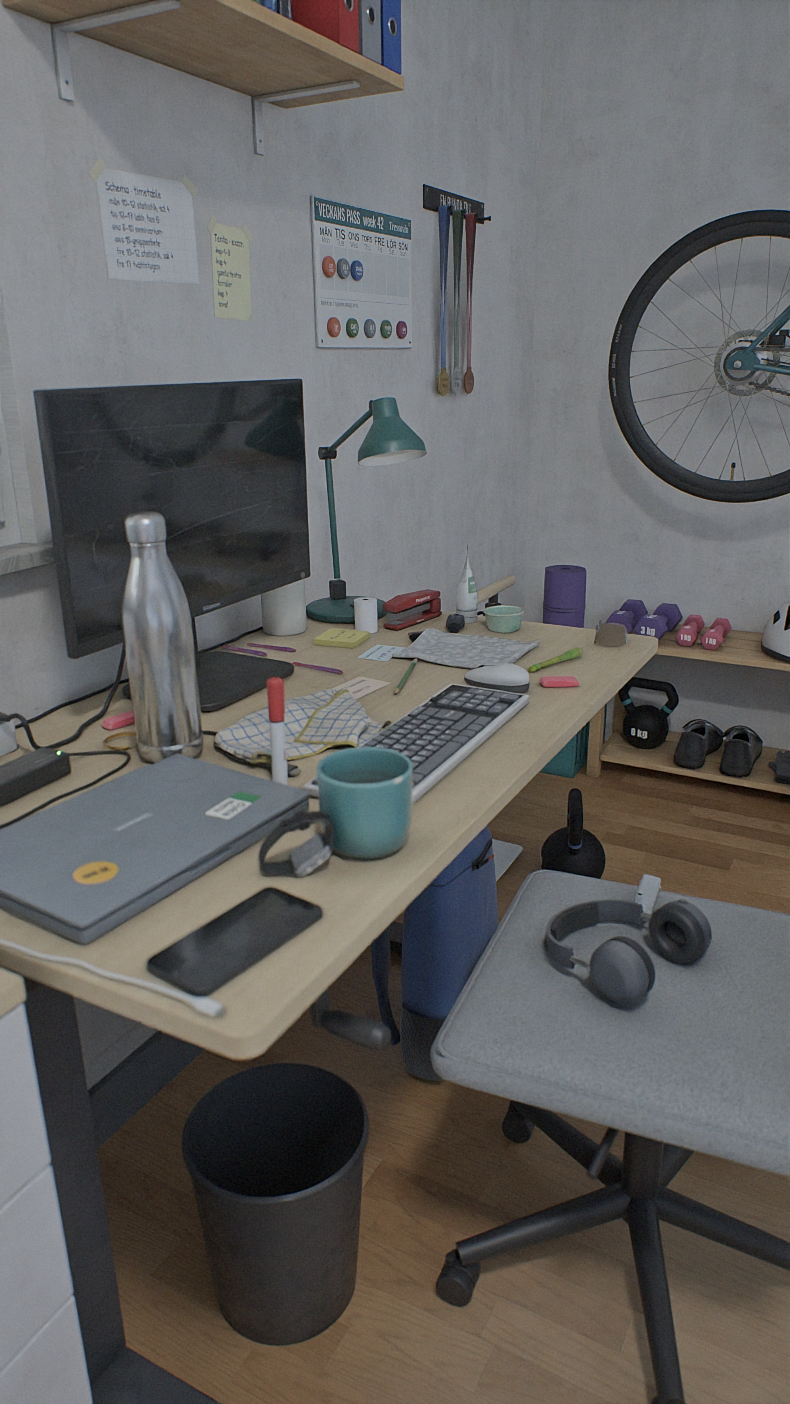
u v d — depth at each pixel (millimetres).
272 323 1778
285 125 1725
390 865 942
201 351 1621
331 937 826
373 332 2055
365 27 1479
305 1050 1768
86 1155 1081
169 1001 746
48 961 798
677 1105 1006
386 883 909
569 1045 1083
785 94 2405
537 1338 1244
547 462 2984
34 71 1260
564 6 2580
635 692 3074
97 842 944
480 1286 1314
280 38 1337
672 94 2522
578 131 2657
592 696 1401
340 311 1952
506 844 2454
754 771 2739
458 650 1611
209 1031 718
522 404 2892
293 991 756
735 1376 1194
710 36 2443
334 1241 1203
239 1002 744
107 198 1397
